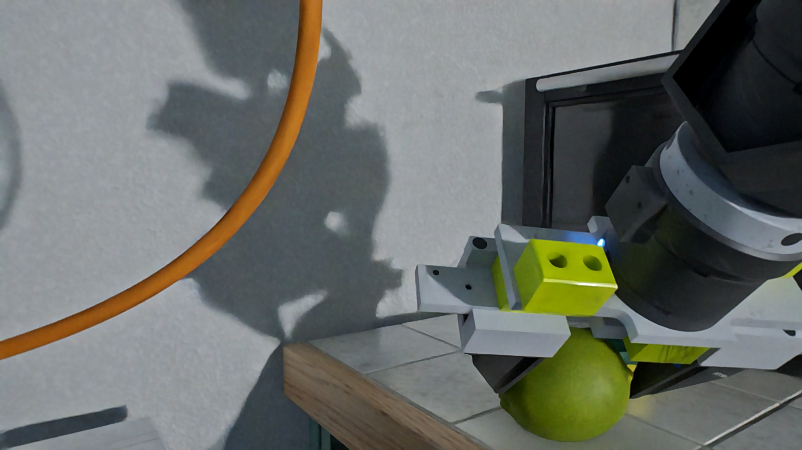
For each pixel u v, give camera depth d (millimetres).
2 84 359
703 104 186
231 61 443
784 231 171
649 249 202
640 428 321
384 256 542
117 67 397
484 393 371
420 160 559
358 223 522
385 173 535
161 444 341
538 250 201
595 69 469
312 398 428
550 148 570
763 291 241
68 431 397
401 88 539
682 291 201
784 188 158
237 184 453
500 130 619
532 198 587
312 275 499
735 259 180
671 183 189
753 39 167
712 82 190
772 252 178
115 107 398
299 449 505
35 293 379
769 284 244
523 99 637
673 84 179
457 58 576
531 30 635
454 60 574
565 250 204
